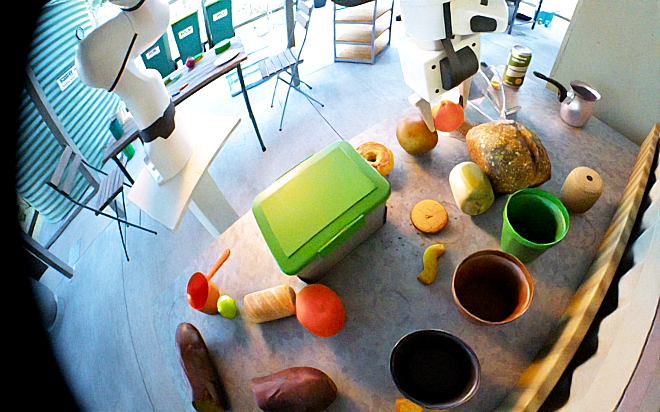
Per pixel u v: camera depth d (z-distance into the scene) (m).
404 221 0.437
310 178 0.326
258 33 2.343
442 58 0.319
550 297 0.409
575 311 0.338
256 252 0.290
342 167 0.357
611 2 0.704
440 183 0.512
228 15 1.737
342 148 0.382
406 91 2.153
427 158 0.545
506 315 0.349
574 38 0.841
